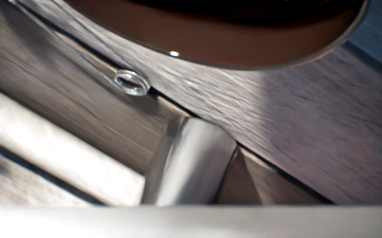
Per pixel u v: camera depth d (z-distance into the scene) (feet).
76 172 2.083
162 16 1.110
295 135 1.746
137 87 1.815
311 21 1.014
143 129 1.969
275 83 1.613
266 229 0.250
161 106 1.846
